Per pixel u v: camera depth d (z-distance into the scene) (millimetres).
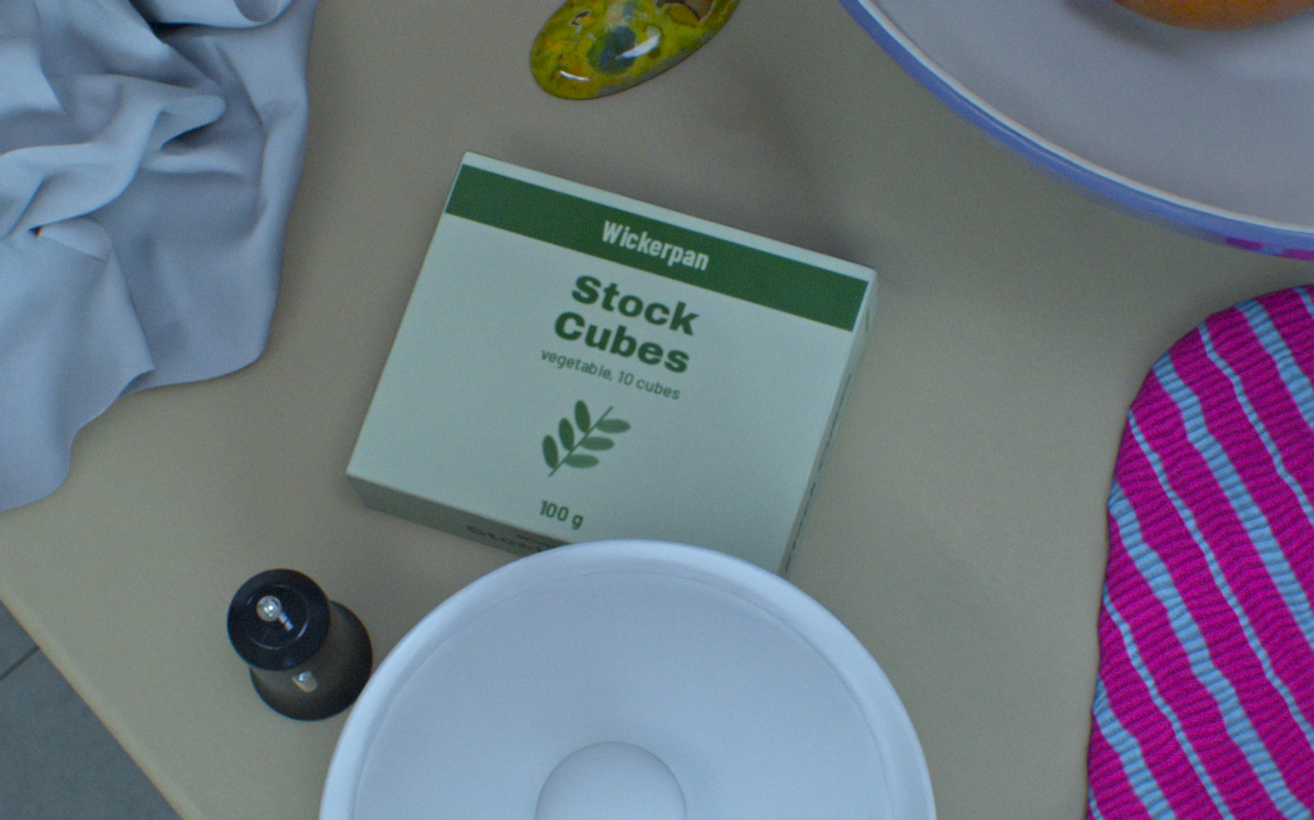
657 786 499
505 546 594
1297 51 599
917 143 619
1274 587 582
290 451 608
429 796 519
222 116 628
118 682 596
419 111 629
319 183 625
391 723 529
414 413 583
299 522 604
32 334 617
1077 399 600
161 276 617
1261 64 597
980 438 599
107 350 599
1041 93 571
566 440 580
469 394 584
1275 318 599
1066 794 576
